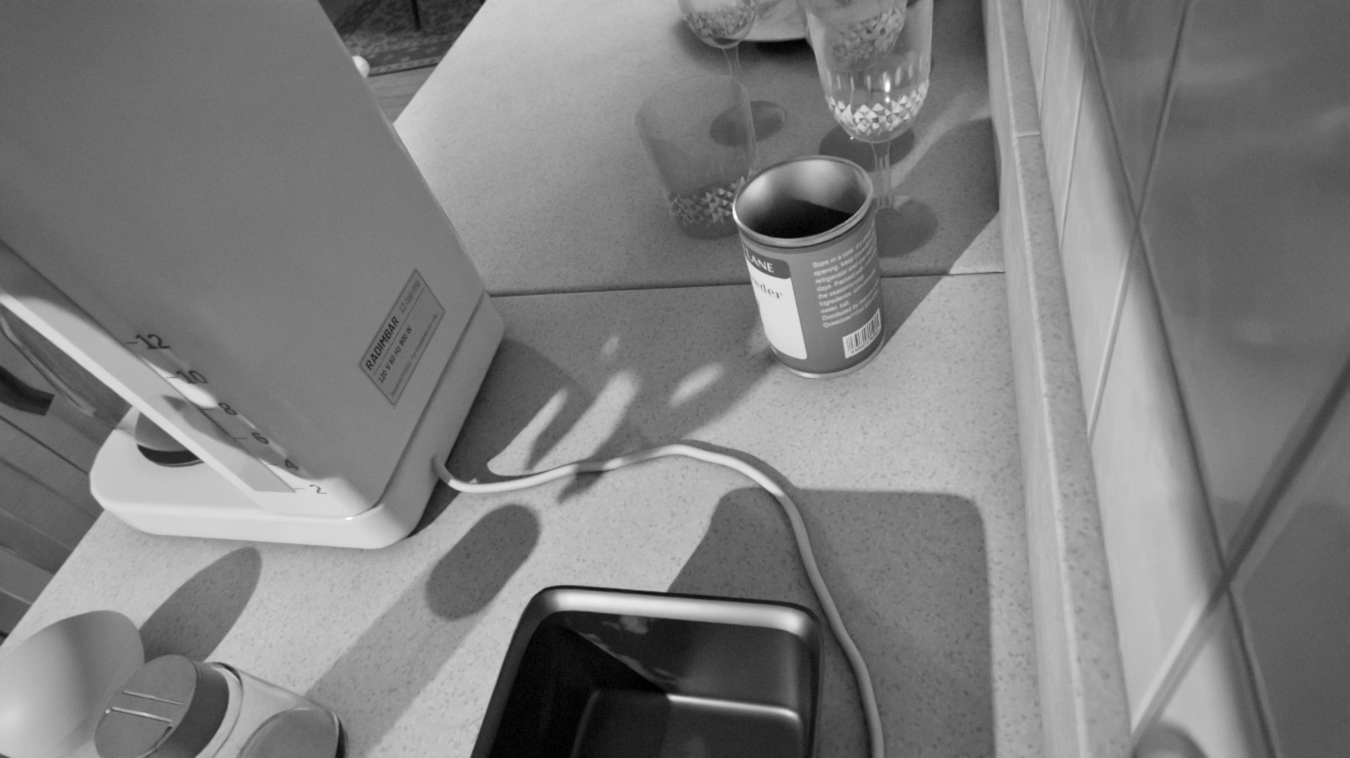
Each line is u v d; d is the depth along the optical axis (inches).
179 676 13.06
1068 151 12.98
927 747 13.11
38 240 11.30
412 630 17.12
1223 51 5.85
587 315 22.51
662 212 24.86
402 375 18.05
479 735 12.35
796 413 18.36
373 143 17.20
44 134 10.91
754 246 16.38
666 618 13.12
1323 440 4.39
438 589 17.65
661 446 18.45
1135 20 8.44
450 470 19.92
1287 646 4.89
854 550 15.76
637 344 21.21
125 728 12.66
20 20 10.66
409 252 18.35
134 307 12.37
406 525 18.32
